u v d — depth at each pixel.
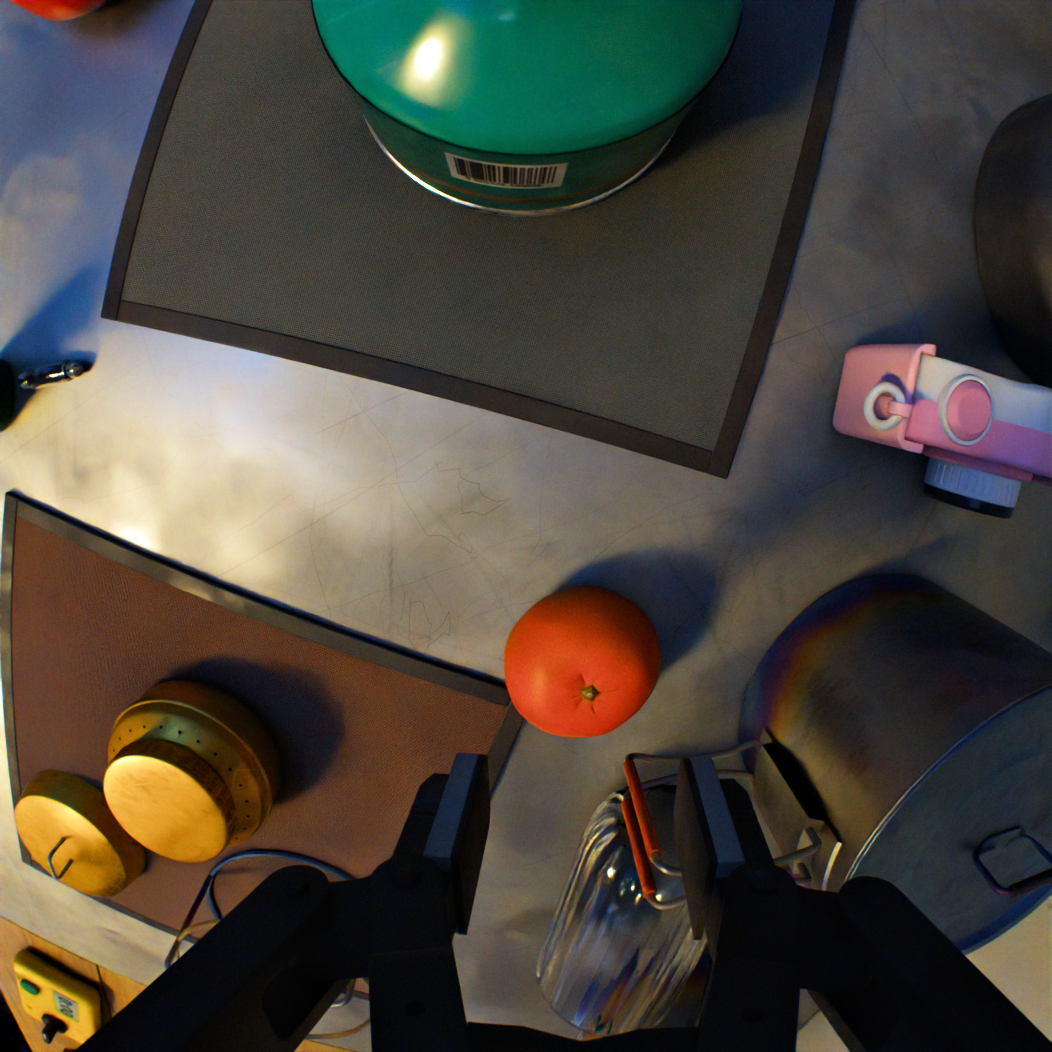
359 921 0.086
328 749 0.225
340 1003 0.188
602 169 0.143
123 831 0.227
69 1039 0.304
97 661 0.211
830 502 0.211
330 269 0.180
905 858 0.141
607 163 0.138
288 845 0.238
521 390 0.194
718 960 0.068
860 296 0.192
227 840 0.186
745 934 0.077
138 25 0.151
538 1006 0.281
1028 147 0.149
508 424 0.199
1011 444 0.148
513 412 0.195
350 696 0.219
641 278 0.186
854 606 0.202
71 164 0.163
